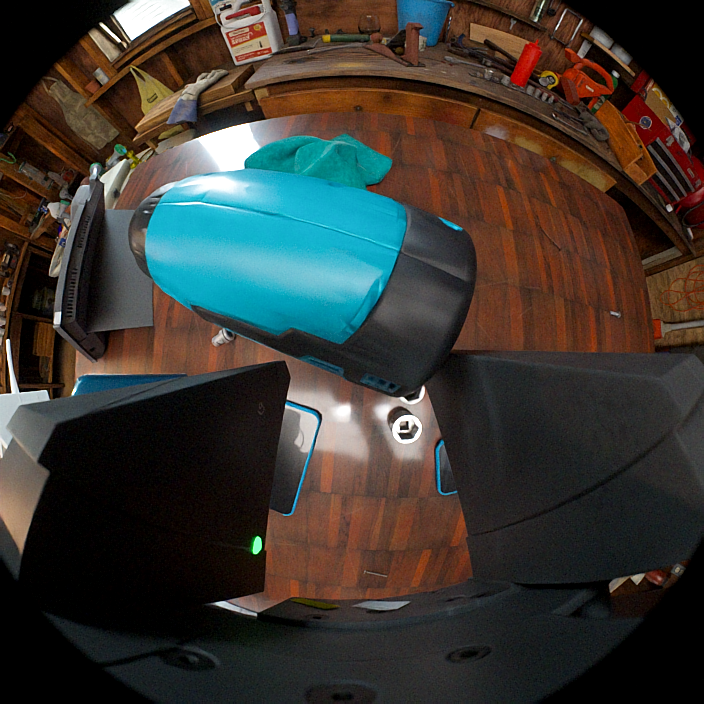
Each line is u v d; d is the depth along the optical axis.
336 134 0.286
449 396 0.068
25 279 0.844
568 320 0.240
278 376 0.088
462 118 0.383
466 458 0.054
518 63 0.202
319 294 0.055
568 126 0.254
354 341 0.060
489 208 0.260
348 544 0.231
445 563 0.218
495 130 0.384
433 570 0.218
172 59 0.291
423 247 0.052
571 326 0.239
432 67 0.285
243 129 0.303
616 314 0.226
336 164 0.233
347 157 0.248
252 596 0.224
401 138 0.279
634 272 0.234
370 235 0.052
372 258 0.052
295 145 0.252
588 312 0.238
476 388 0.051
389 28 0.303
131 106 0.458
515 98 0.267
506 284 0.250
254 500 0.051
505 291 0.249
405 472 0.237
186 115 0.340
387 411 0.245
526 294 0.247
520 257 0.252
